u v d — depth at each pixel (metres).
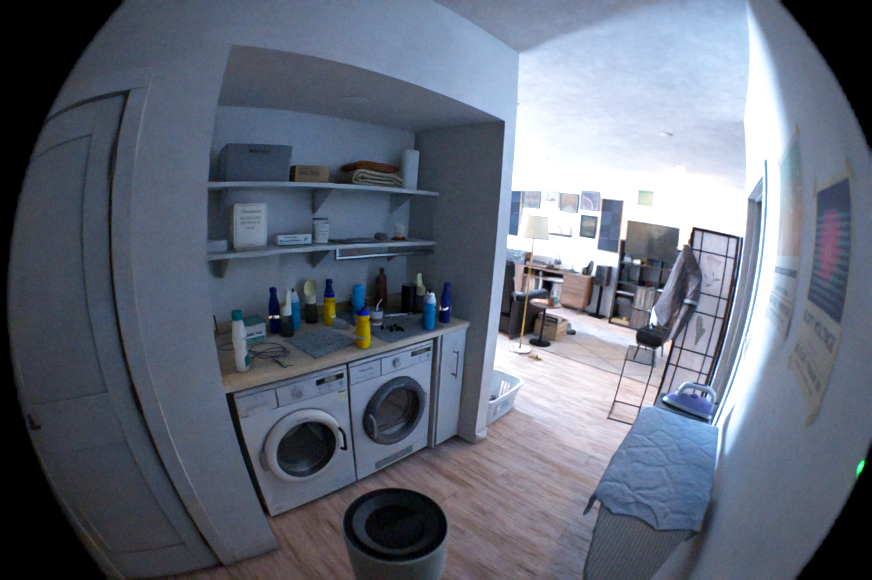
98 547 0.384
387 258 2.454
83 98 0.337
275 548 1.232
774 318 0.764
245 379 1.233
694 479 0.808
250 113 1.468
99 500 0.535
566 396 3.134
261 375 1.290
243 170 1.335
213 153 1.387
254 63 0.921
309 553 1.270
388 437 1.937
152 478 0.780
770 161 0.920
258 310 1.815
